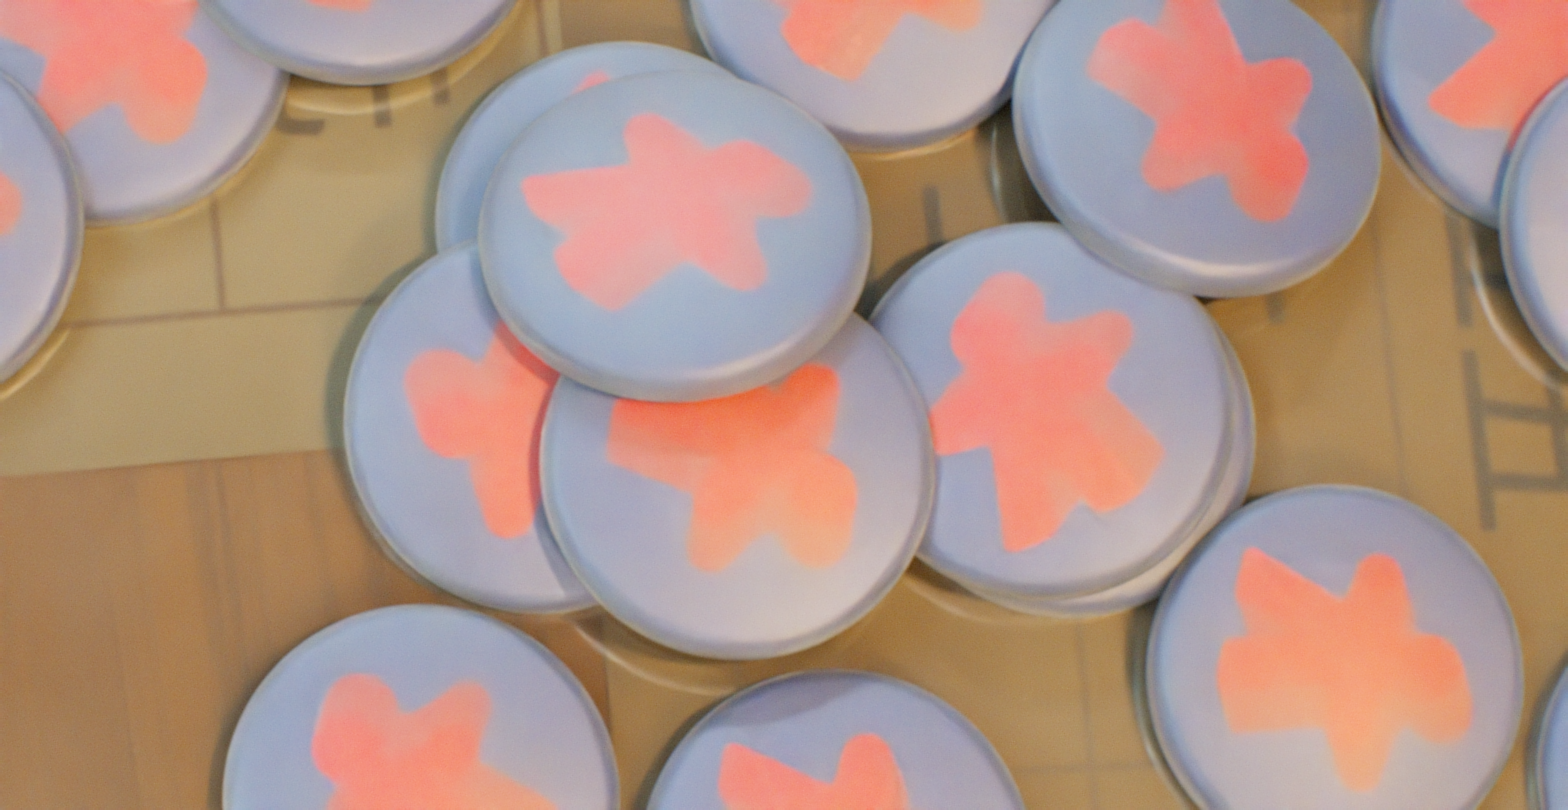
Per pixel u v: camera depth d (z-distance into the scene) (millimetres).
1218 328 365
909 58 368
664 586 350
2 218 359
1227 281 359
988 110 369
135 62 365
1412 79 370
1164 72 365
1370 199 364
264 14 364
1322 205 362
